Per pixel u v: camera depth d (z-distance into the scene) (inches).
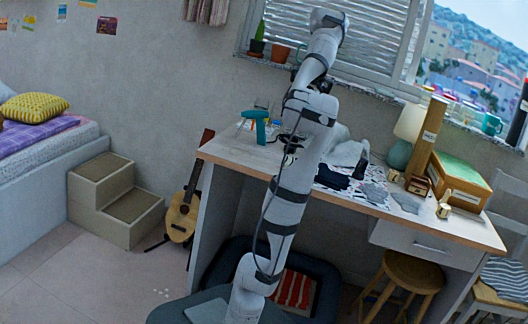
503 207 57.56
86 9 68.44
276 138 54.74
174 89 68.87
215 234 59.50
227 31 62.32
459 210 45.73
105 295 53.51
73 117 69.32
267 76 63.13
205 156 44.24
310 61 30.45
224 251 65.30
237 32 61.95
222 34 62.75
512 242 58.87
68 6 69.42
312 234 70.80
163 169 75.55
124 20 66.92
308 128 28.35
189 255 68.94
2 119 55.48
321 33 32.32
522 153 51.37
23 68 79.03
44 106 62.47
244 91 65.20
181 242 72.78
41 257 55.96
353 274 70.99
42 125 61.32
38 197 57.31
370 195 42.97
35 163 56.09
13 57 79.09
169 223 68.27
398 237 42.48
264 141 50.78
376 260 68.80
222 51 63.81
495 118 52.36
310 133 28.93
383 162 57.31
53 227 63.91
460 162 53.67
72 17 70.04
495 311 45.43
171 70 67.74
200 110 68.79
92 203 64.24
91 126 71.04
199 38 64.13
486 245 37.56
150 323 38.15
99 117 76.19
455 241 38.67
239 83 64.95
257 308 34.45
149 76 69.45
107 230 65.36
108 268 59.64
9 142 52.05
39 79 78.35
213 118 68.59
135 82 70.77
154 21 65.32
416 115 51.46
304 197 30.09
